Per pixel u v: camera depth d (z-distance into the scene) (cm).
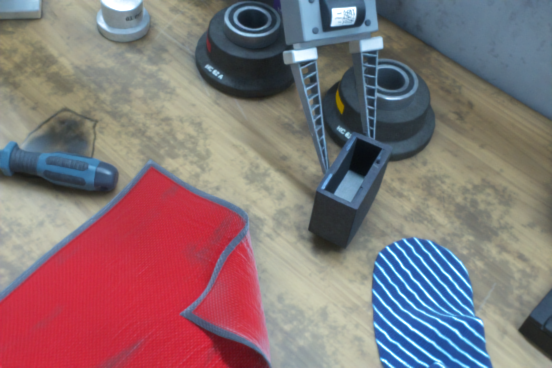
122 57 84.5
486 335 65.4
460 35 87.2
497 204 75.1
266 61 80.1
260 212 71.9
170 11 90.5
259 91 81.4
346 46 89.0
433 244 70.9
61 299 64.0
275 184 74.4
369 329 64.8
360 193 65.1
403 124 75.4
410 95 75.5
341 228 66.7
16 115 77.4
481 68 87.6
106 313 63.6
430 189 75.6
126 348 61.7
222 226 69.9
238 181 74.2
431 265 69.3
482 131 81.6
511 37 82.5
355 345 63.7
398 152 76.8
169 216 70.6
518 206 75.2
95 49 85.0
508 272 69.9
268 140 78.1
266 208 72.3
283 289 66.6
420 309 65.8
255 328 60.7
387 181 75.9
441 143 80.0
